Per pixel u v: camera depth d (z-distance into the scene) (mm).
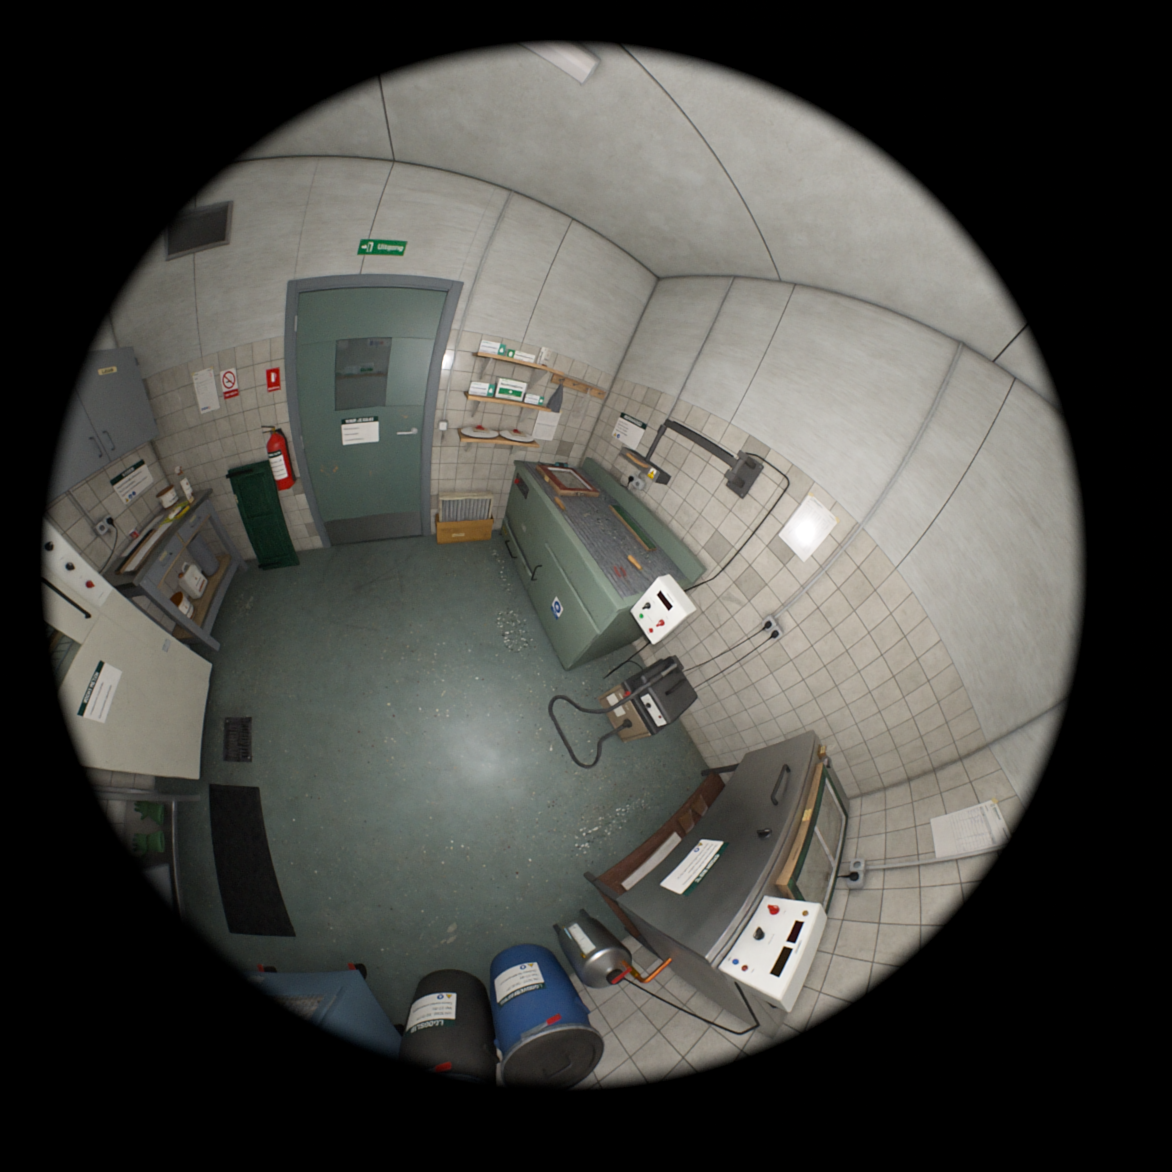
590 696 1529
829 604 678
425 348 943
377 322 635
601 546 1297
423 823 602
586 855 680
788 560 880
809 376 515
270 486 800
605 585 1080
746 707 1066
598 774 1116
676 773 1185
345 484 1291
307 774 447
